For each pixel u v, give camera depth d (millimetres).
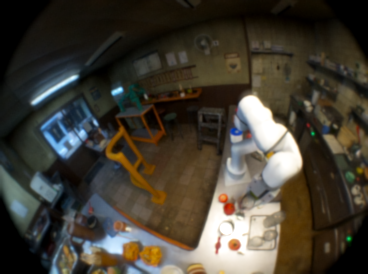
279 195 460
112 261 329
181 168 2082
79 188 2119
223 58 1854
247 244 359
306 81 1377
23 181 514
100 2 300
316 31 635
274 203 480
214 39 1651
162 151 2584
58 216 884
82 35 562
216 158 2065
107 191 1948
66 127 2088
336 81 662
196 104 2780
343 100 603
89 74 2298
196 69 2193
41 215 549
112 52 1667
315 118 1015
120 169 2415
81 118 2523
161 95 2766
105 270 282
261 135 274
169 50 2055
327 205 503
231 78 2069
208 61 1995
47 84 868
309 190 1000
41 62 387
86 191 2011
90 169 2671
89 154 2696
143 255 393
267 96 1993
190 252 410
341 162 471
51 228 656
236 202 580
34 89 615
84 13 308
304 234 616
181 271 302
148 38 1786
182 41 1849
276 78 1677
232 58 1790
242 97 2244
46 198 824
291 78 1519
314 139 998
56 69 756
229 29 1426
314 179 881
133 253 401
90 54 1136
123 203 1683
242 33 1395
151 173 2116
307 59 1110
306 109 1222
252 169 718
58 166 1739
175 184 1837
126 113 2578
